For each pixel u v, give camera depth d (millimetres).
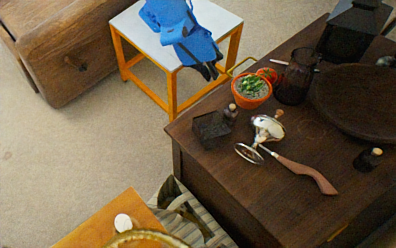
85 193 1639
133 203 992
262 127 973
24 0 1968
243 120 1088
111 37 1742
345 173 930
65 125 1901
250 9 2022
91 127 1846
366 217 1299
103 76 1925
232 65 1594
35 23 1818
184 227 1300
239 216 1073
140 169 1633
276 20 1925
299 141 1007
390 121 960
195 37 921
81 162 1740
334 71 1040
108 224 978
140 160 1659
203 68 994
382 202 1313
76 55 1691
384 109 985
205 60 952
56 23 1570
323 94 1033
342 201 895
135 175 1622
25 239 1593
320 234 867
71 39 1602
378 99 1003
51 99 1830
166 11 896
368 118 983
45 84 1719
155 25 1485
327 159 960
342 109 1015
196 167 1150
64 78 1755
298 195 928
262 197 947
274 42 1845
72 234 990
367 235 1268
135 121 1792
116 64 1917
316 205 904
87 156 1750
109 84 1985
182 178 1378
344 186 913
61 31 1558
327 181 913
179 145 1104
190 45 941
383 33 1201
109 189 1618
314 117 1036
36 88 1950
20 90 2158
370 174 914
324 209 895
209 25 1413
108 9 1607
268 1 2021
